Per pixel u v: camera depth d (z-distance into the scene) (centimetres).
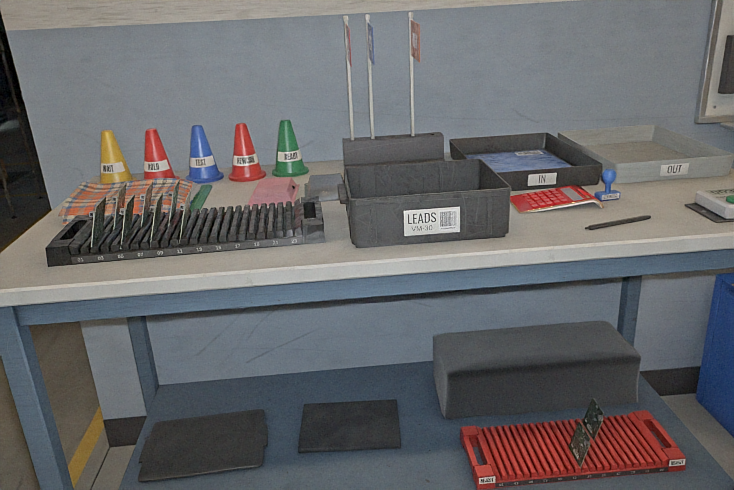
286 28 156.8
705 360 196.9
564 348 165.5
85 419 210.9
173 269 104.2
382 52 160.8
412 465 148.0
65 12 151.6
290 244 111.5
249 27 156.1
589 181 135.1
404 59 161.9
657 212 118.1
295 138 154.4
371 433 157.5
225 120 163.8
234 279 102.5
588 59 165.8
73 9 151.5
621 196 127.8
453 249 106.3
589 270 111.8
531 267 110.6
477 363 161.1
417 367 186.1
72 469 188.4
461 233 108.8
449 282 110.4
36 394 110.8
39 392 111.9
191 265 105.4
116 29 153.8
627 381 163.4
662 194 127.7
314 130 166.6
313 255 106.9
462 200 106.6
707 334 194.7
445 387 162.1
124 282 101.2
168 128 163.3
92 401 220.2
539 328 175.9
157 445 157.8
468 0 158.0
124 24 153.5
